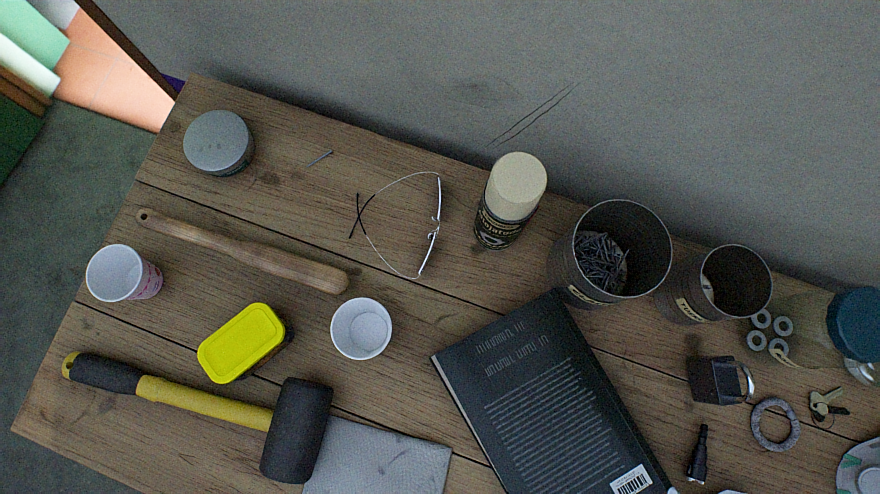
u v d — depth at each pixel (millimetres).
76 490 1302
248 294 581
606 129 489
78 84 1582
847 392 554
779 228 547
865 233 489
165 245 595
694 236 652
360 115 669
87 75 1589
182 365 562
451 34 435
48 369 561
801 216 506
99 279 538
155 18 604
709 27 326
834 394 549
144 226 560
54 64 1596
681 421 548
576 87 443
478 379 517
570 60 411
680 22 331
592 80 425
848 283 612
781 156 426
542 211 604
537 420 508
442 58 475
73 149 1529
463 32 426
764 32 312
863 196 434
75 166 1516
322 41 522
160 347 567
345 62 547
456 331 571
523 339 527
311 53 554
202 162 583
